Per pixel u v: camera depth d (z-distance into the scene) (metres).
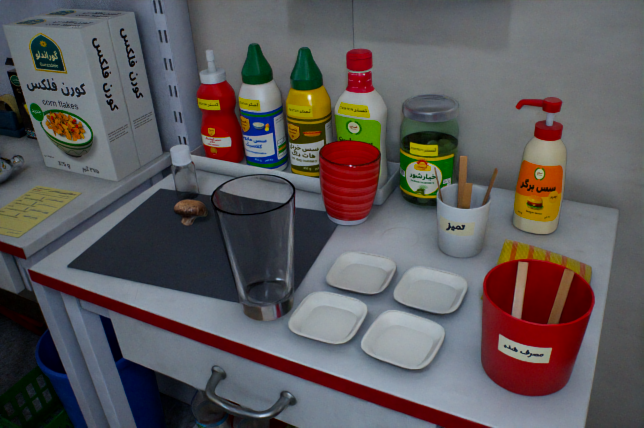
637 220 0.851
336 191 0.797
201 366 0.718
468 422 0.538
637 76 0.760
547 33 0.787
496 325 0.534
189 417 1.587
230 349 0.656
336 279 0.726
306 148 0.910
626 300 0.920
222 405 0.656
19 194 1.026
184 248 0.806
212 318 0.681
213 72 0.956
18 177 1.086
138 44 1.025
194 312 0.692
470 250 0.747
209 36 1.048
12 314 1.629
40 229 0.917
